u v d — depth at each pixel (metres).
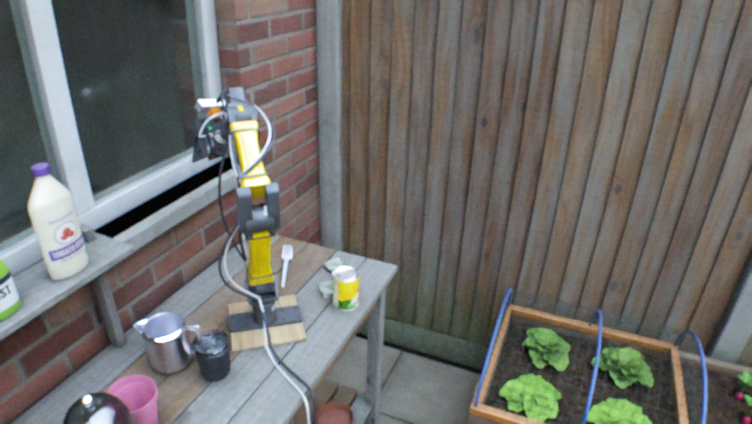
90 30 2.189
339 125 2.099
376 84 1.974
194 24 1.496
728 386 1.689
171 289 1.488
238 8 1.494
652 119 1.600
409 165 2.064
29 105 2.356
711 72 1.458
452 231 2.115
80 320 1.184
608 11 1.516
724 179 1.566
